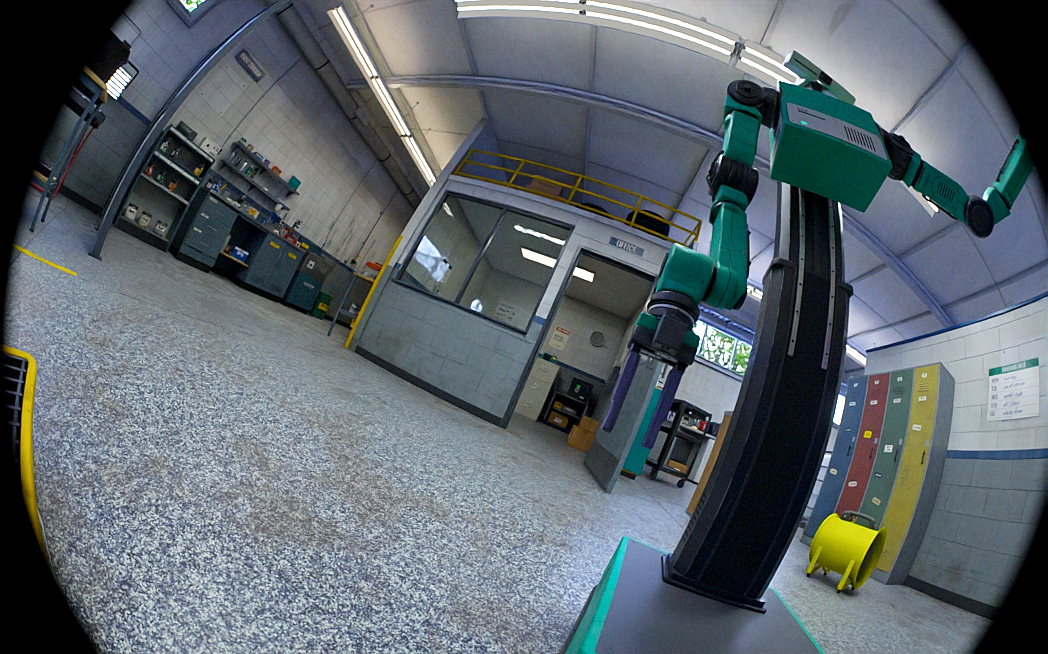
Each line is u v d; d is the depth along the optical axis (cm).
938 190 20.3
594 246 319.5
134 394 32.1
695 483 482.1
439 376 308.0
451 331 315.4
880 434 155.7
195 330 91.0
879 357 210.6
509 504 113.3
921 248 162.7
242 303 213.5
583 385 532.5
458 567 59.7
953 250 121.1
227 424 57.0
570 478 200.2
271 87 214.0
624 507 172.3
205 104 143.3
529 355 304.5
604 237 320.6
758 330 50.1
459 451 156.5
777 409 41.6
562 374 579.9
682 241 468.2
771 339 45.2
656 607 30.9
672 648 21.9
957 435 81.5
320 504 55.7
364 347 321.0
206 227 206.1
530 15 160.4
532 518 108.0
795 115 34.7
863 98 103.2
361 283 605.7
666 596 34.4
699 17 134.9
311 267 405.3
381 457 100.9
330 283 517.2
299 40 188.1
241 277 292.8
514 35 220.0
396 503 75.7
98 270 41.1
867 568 79.7
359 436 108.4
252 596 22.6
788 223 48.7
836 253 42.8
